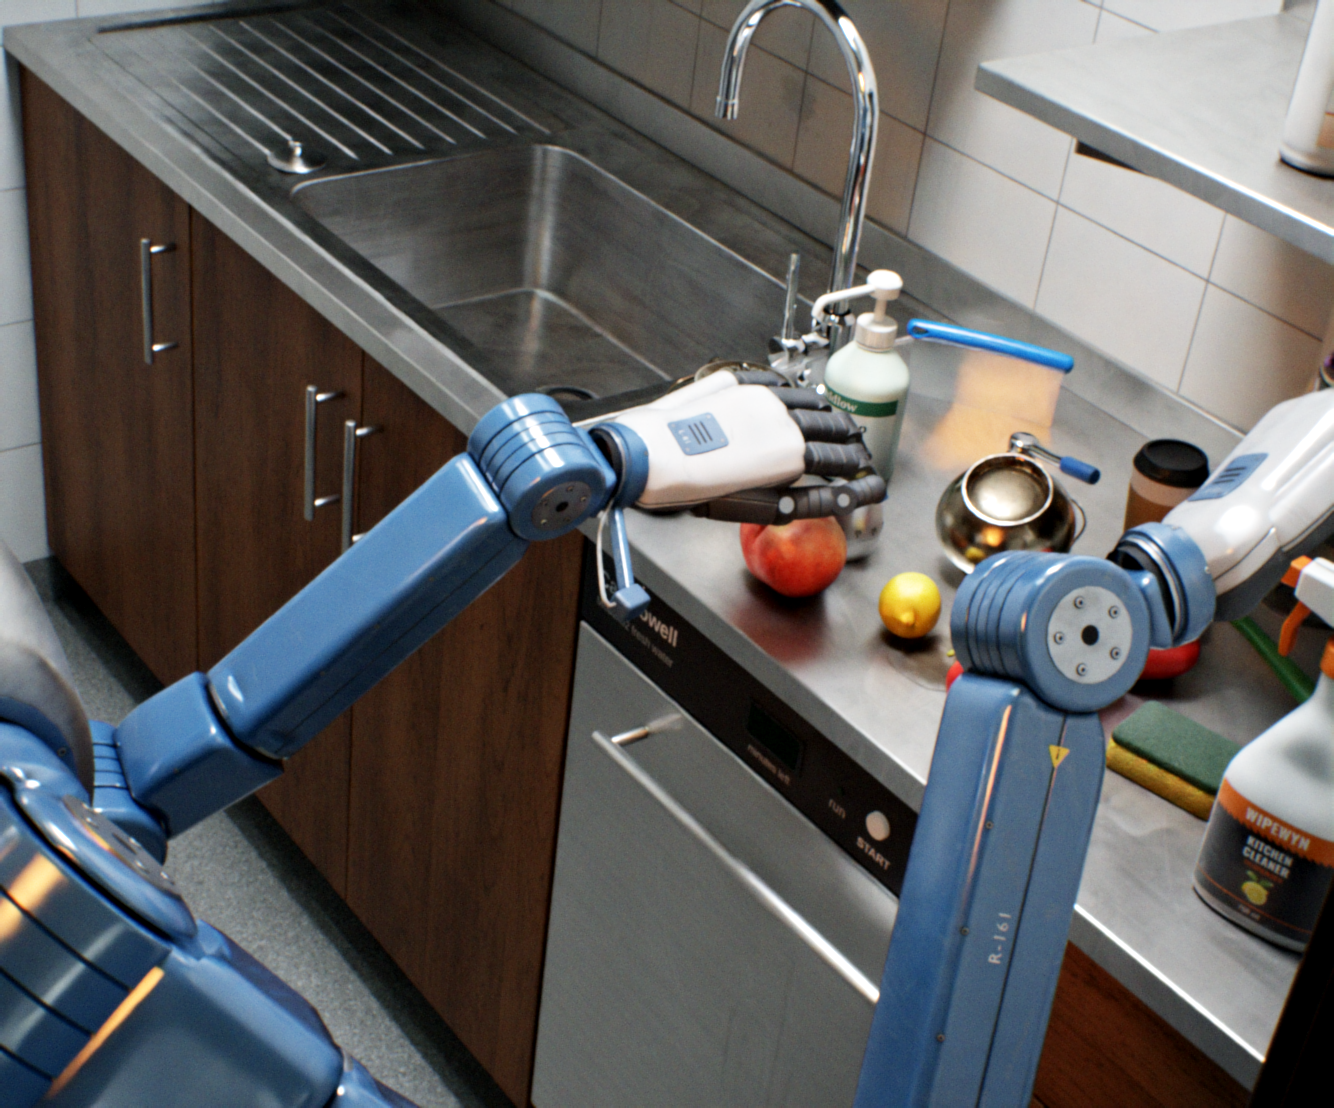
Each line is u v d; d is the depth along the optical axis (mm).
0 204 2802
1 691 929
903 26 2195
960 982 1020
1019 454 1886
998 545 1723
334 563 1506
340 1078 887
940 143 2194
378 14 2871
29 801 861
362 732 2362
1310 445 1081
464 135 2538
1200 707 1661
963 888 1023
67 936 832
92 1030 847
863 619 1717
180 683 1532
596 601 1880
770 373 1656
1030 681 1023
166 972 854
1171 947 1414
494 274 2572
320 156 2411
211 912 2638
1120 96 1571
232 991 867
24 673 935
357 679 1514
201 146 2401
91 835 861
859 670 1654
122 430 2736
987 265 2183
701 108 2506
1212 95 1596
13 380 2946
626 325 2494
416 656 2203
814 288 2254
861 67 1899
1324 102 1441
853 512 1756
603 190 2478
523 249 2580
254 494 2440
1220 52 1691
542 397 1491
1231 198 1443
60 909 831
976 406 2059
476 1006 2300
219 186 2320
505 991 2232
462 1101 2418
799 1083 1808
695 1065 1945
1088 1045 1488
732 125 2466
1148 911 1443
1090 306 2081
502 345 2475
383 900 2433
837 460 1595
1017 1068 1033
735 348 2338
